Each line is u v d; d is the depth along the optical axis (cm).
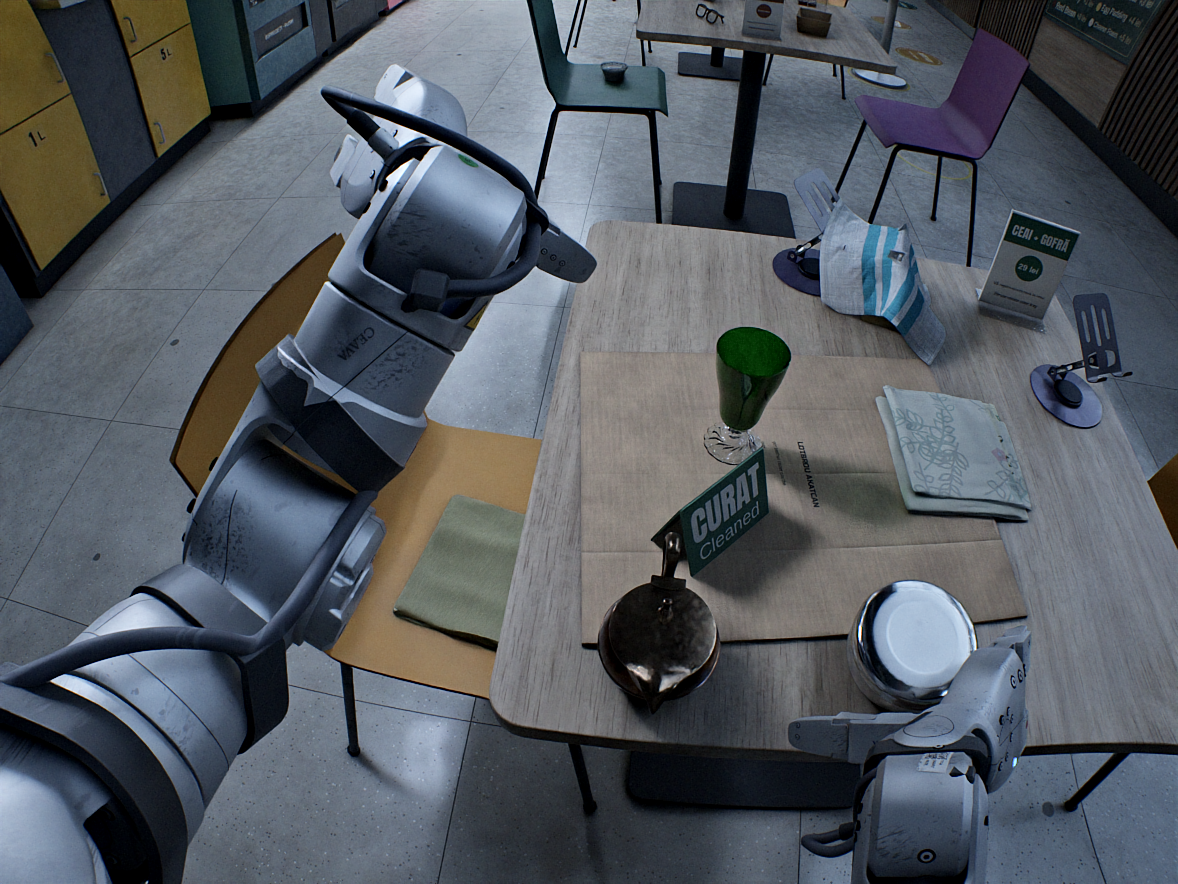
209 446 65.7
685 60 356.0
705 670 49.1
